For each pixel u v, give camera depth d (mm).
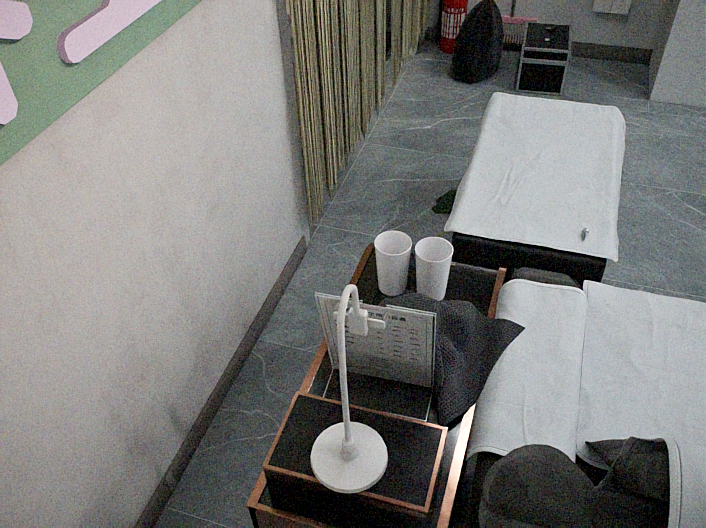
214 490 1751
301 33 1880
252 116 1792
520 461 782
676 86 3049
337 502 1179
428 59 3525
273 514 1205
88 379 1310
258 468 1794
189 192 1547
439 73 3406
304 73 1961
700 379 1471
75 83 1094
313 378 1422
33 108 1017
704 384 1460
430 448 1188
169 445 1700
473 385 1387
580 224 1862
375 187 2707
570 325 1436
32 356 1141
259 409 1933
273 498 1229
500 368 1364
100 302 1298
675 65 2989
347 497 1154
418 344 1250
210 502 1727
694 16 2830
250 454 1826
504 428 1254
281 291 2256
